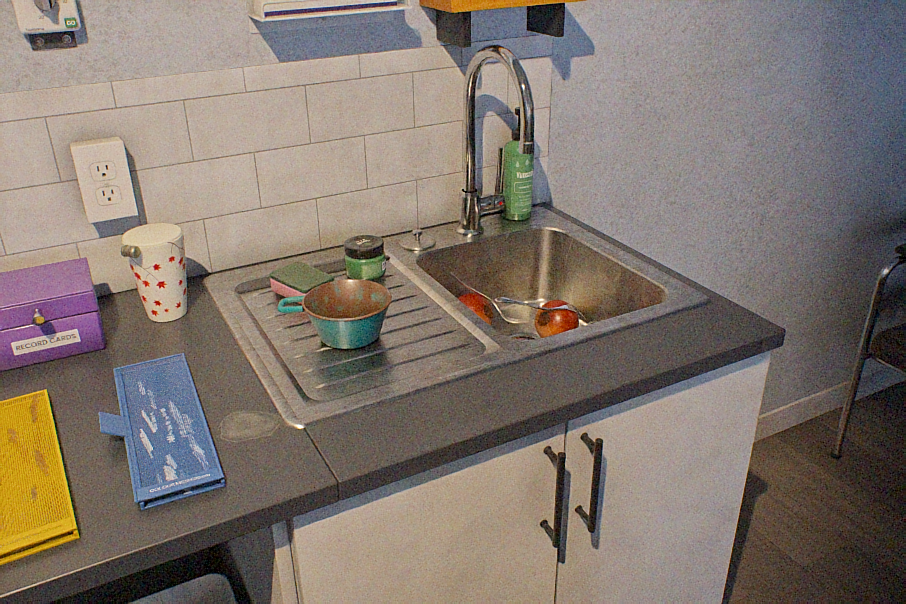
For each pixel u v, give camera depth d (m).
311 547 0.927
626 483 1.164
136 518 0.838
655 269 1.352
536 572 1.149
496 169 1.498
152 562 0.811
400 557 1.004
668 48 1.664
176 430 0.973
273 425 0.980
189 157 1.286
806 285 2.229
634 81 1.657
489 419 0.983
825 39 1.872
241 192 1.350
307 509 0.879
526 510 1.083
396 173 1.473
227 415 1.001
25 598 0.760
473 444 0.960
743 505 2.162
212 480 0.872
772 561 1.981
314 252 1.454
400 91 1.412
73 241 1.254
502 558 1.100
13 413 1.012
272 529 0.912
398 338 1.175
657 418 1.137
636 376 1.063
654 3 1.602
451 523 1.023
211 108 1.271
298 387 1.056
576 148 1.656
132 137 1.233
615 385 1.045
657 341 1.144
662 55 1.664
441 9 1.303
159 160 1.266
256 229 1.389
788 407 2.416
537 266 1.564
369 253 1.322
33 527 0.812
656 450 1.166
